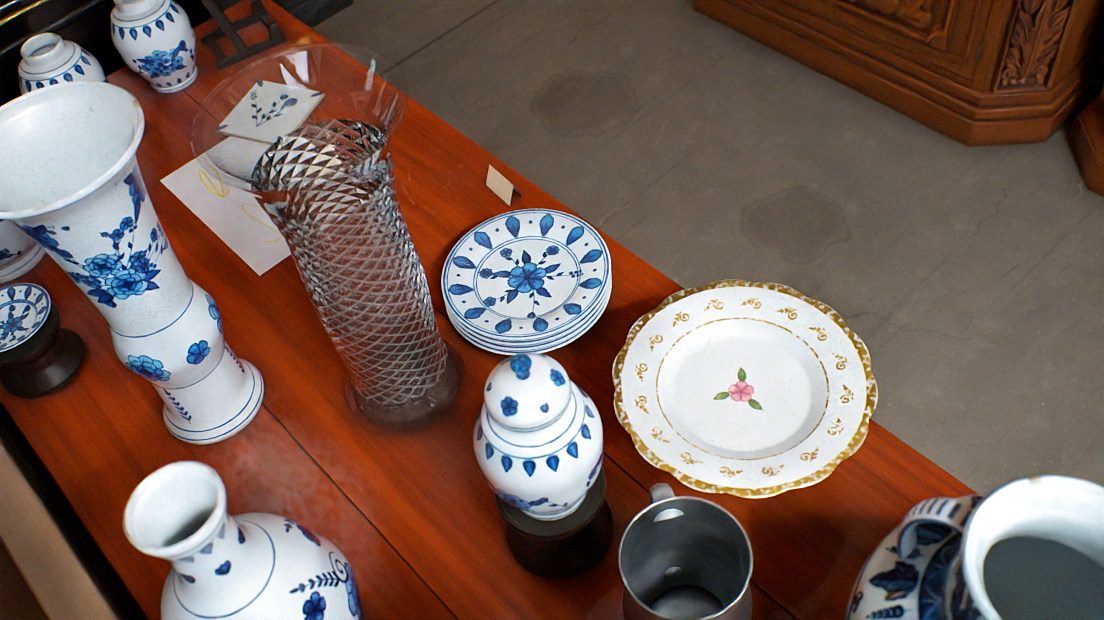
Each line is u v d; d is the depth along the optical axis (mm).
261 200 1541
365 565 1142
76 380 1360
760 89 2725
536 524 1042
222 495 801
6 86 1740
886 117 2602
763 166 2542
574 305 1280
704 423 1063
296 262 1451
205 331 1168
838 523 1109
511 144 2701
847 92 2678
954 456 1984
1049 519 756
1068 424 1999
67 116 1041
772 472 999
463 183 1514
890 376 2115
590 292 1288
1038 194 2381
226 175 1586
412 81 2919
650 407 1066
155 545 810
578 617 1076
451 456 1219
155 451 1273
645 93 2769
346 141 1606
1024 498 746
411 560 1139
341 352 1338
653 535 997
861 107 2636
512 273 1337
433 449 1228
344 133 1618
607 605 1080
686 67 2818
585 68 2866
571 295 1301
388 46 3038
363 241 1462
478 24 3056
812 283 2292
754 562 1092
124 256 1036
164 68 1680
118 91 1019
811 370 1084
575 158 2639
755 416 1061
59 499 1376
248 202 1541
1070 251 2265
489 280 1334
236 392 1263
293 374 1325
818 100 2672
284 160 1593
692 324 1129
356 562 1145
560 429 936
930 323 2187
